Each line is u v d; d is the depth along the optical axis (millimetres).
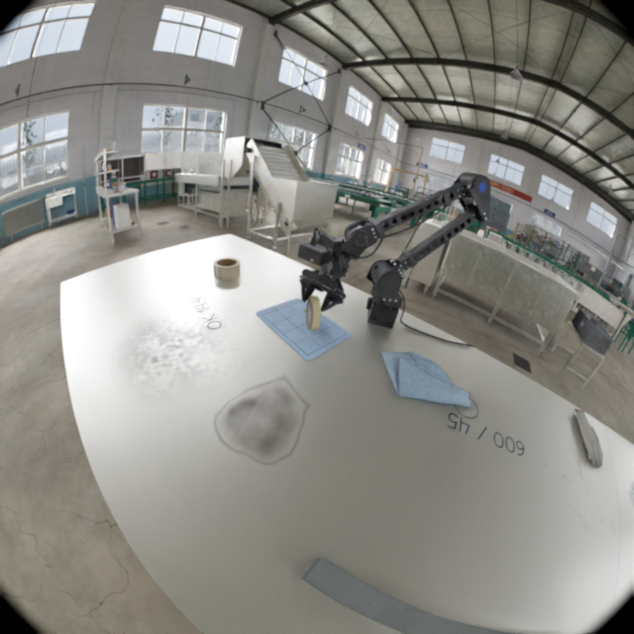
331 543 249
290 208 3102
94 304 589
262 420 415
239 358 538
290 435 399
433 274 2854
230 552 215
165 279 787
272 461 351
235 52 5676
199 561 192
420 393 508
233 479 312
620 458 271
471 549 223
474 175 511
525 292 2163
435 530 262
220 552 212
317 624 141
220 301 722
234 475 318
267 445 374
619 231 9439
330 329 683
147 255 949
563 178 12040
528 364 2023
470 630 86
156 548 185
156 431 343
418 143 19523
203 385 454
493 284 2400
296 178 3689
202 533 228
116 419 332
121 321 556
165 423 361
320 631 132
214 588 164
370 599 157
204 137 7179
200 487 287
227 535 236
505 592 134
